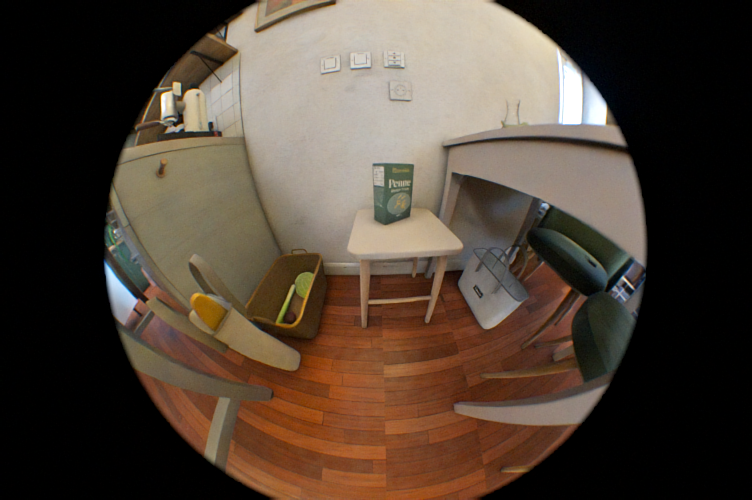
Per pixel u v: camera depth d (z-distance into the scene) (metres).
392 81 0.280
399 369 0.398
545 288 0.551
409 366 0.404
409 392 0.319
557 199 0.085
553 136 0.057
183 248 0.178
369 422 0.233
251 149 0.394
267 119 0.330
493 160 0.205
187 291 0.178
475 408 0.158
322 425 0.208
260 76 0.191
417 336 0.510
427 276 0.780
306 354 0.435
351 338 0.515
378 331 0.543
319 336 0.513
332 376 0.372
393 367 0.407
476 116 0.330
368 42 0.170
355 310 0.638
